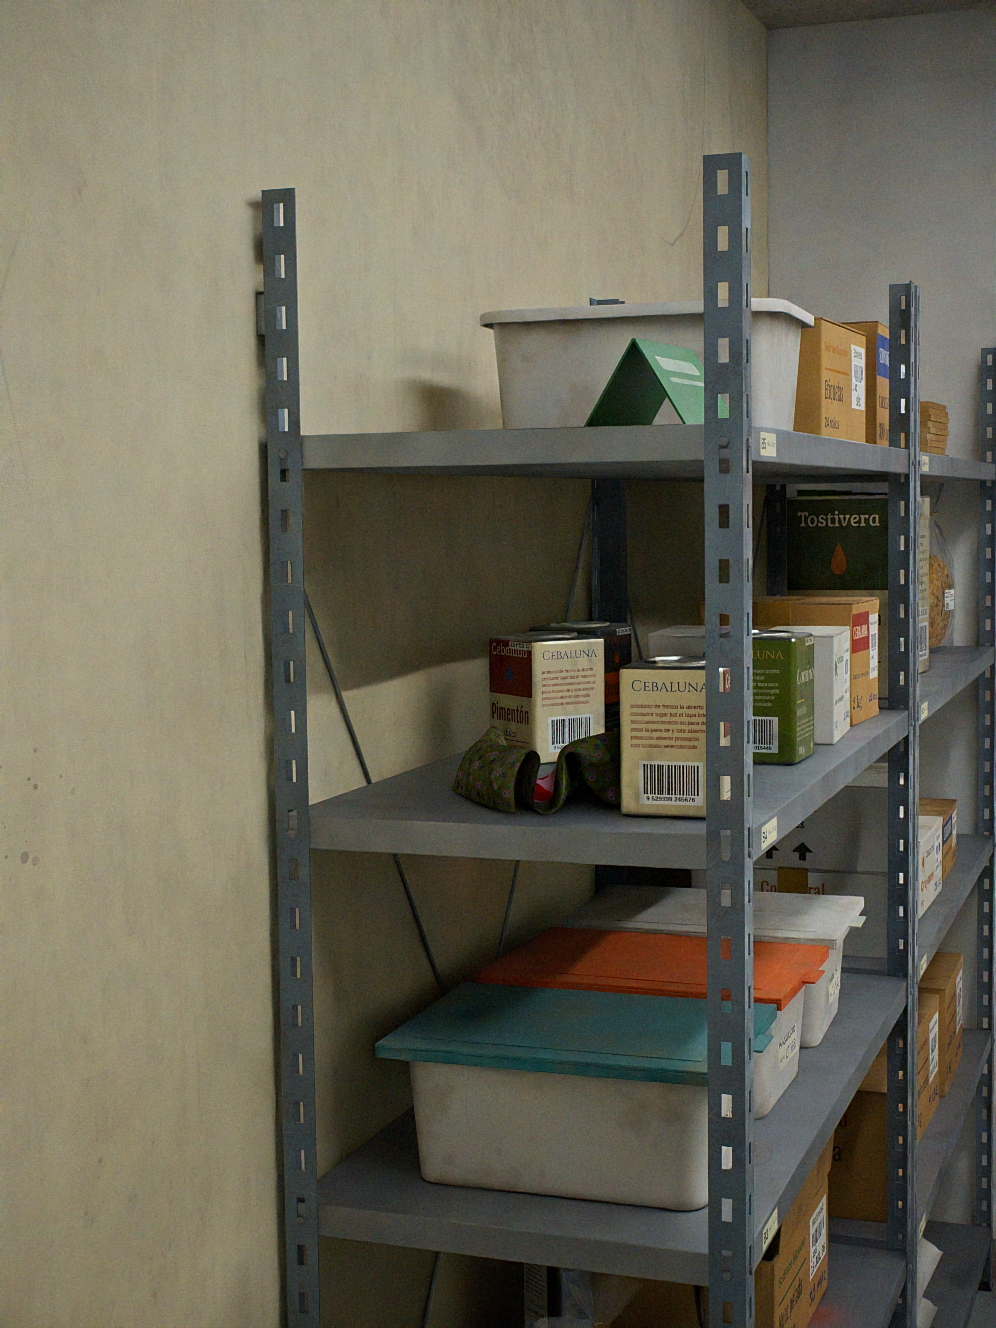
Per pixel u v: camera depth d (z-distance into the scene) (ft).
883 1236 9.592
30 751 5.026
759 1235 6.090
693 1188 6.241
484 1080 6.413
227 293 6.011
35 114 5.006
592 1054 6.297
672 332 6.967
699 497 11.778
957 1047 12.451
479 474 7.616
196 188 5.815
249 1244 6.245
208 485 5.913
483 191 8.147
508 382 7.196
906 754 9.206
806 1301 8.508
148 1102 5.624
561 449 5.864
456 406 7.886
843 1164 9.809
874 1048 8.281
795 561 9.756
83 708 5.264
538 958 7.621
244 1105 6.198
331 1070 6.825
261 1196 6.321
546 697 7.374
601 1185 6.331
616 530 9.621
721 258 5.634
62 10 5.118
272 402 6.179
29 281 4.991
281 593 6.223
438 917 7.778
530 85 8.699
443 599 7.780
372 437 6.080
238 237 6.074
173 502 5.712
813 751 7.566
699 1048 6.331
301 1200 6.403
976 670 11.980
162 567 5.656
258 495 6.229
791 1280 8.202
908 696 9.070
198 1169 5.915
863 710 8.698
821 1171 8.675
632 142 10.276
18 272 4.944
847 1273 9.139
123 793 5.467
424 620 7.591
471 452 5.967
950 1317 11.923
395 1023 7.371
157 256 5.603
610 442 5.809
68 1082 5.220
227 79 5.991
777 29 13.393
